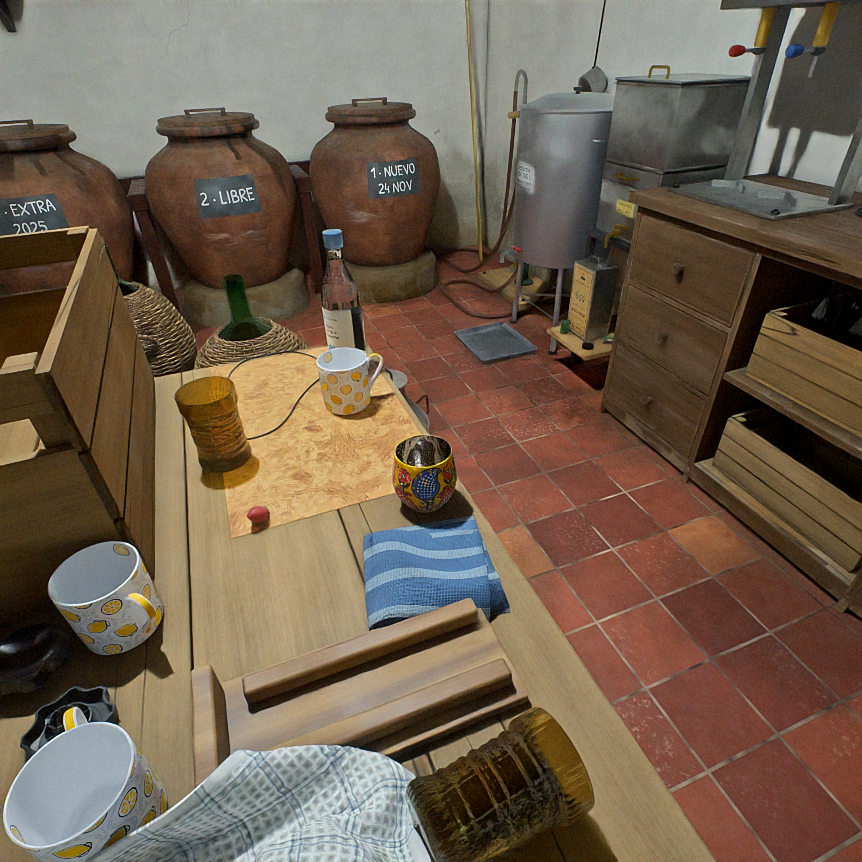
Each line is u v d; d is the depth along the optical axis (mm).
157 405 936
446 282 3490
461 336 2894
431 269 3405
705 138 1850
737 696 1287
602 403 2254
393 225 3073
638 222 1818
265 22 3012
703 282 1628
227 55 3028
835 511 1453
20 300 842
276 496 736
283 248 3044
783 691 1294
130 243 2869
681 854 403
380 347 2819
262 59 3096
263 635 564
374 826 401
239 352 1220
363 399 890
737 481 1746
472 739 474
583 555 1650
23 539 537
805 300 1597
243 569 636
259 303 3033
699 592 1529
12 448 824
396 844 403
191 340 1619
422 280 3347
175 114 3086
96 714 500
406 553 618
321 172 2977
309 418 888
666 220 1704
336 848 349
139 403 803
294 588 611
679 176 1894
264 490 747
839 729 1220
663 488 1884
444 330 2965
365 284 3263
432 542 654
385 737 465
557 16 2799
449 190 3898
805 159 1825
